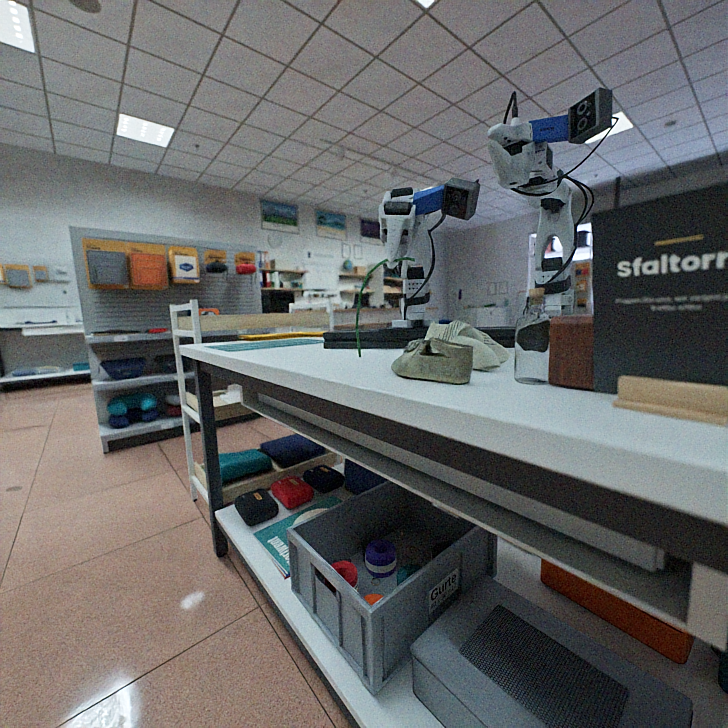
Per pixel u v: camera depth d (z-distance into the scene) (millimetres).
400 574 764
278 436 2367
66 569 1153
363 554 869
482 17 2757
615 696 487
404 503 1017
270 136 4457
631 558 280
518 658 545
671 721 456
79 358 5045
